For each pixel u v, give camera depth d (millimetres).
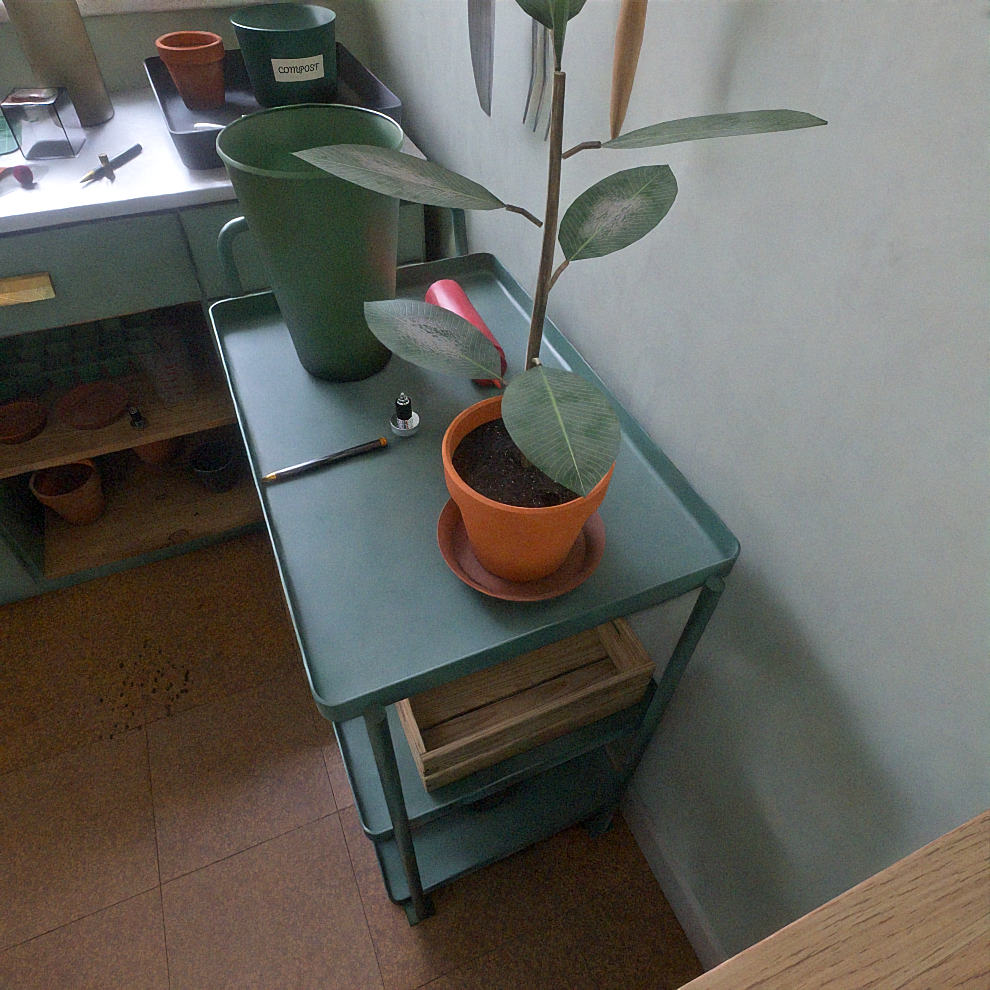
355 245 676
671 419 756
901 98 422
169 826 1201
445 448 555
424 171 401
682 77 592
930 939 343
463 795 775
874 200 457
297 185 612
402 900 982
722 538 647
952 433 452
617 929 1115
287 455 730
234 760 1282
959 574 477
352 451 726
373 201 655
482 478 564
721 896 979
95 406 1363
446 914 1122
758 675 738
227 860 1167
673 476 696
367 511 679
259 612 1503
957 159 401
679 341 703
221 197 1031
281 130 723
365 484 704
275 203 630
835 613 602
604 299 818
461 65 1010
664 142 322
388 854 1050
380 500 690
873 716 594
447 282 879
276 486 699
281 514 673
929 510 485
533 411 419
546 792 1120
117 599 1516
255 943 1087
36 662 1407
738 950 977
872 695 588
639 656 833
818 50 465
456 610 604
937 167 413
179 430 1339
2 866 1151
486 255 980
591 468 377
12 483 1416
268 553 1614
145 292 1097
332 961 1074
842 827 677
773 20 491
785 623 671
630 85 590
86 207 969
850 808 657
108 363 1408
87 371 1403
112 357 1445
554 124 373
